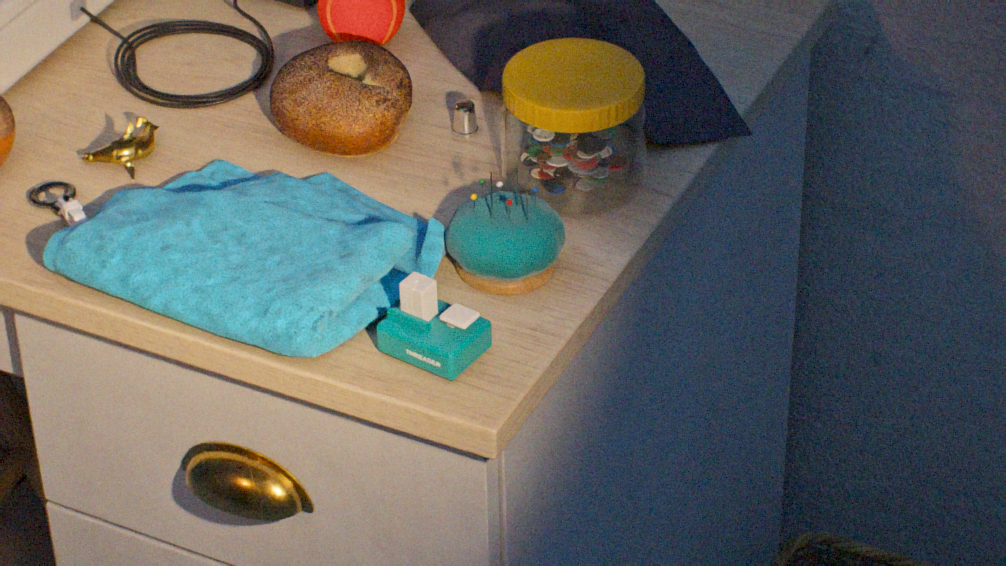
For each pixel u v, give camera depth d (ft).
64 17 6.297
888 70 6.738
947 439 7.346
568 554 5.905
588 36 6.226
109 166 5.934
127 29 6.433
